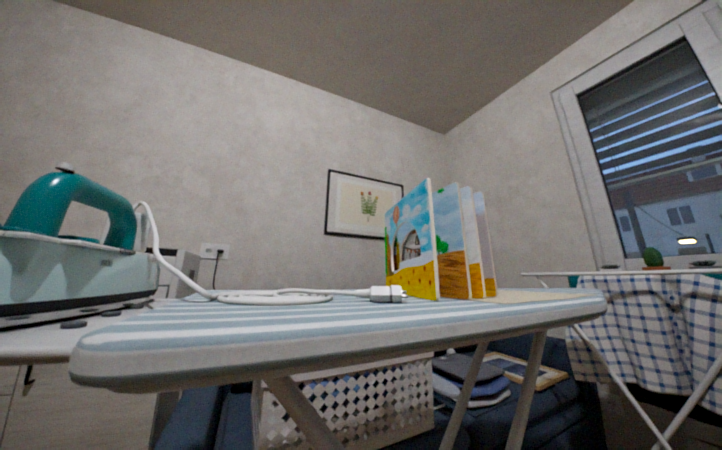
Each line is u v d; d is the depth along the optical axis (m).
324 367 0.150
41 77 1.116
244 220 1.402
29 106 1.071
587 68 1.361
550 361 1.259
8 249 0.158
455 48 1.521
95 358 0.099
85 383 0.097
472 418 0.817
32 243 0.192
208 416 0.560
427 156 2.275
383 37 1.462
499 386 0.901
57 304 0.186
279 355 0.130
